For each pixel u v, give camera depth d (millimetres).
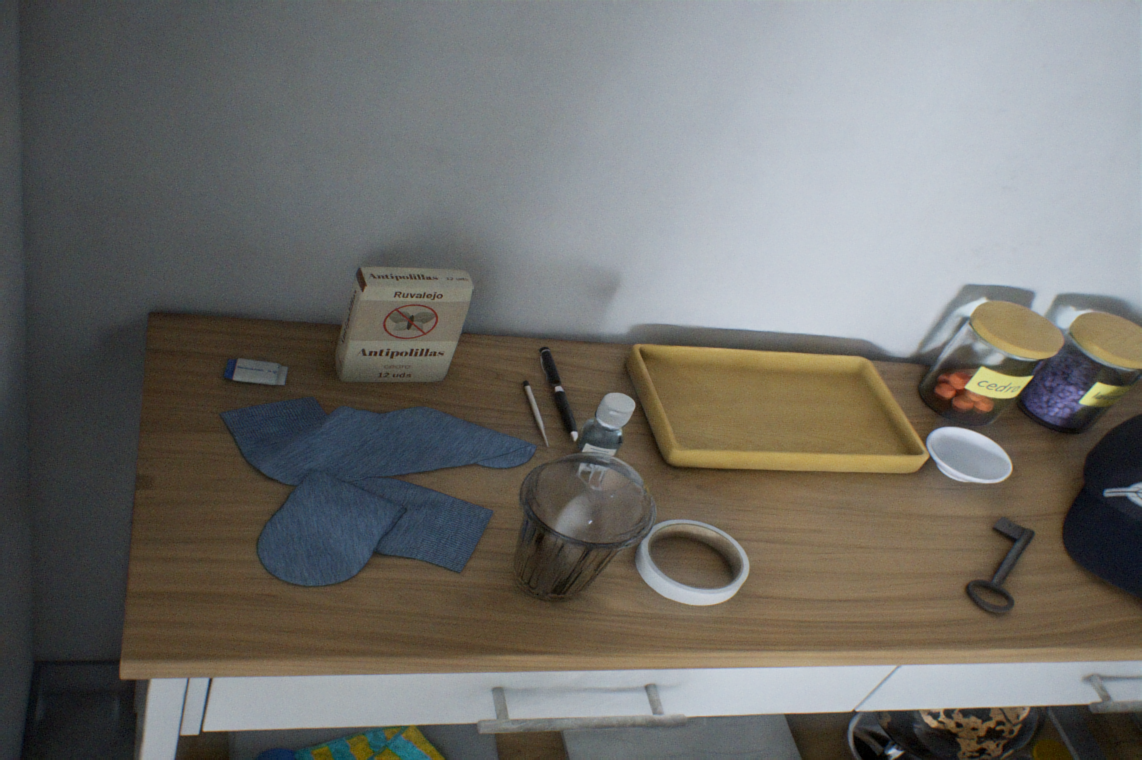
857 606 1044
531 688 1008
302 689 947
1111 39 1068
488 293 1188
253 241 1090
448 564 967
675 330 1275
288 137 1010
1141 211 1247
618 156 1082
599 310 1232
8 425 1040
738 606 1010
